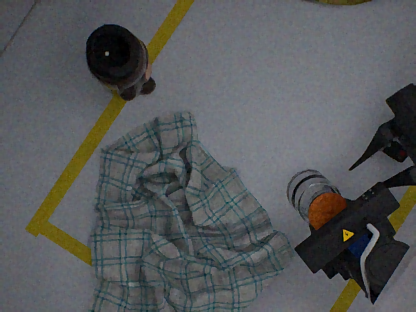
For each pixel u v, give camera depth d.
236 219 1.414
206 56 1.424
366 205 1.037
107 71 1.240
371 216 1.042
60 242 1.412
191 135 1.403
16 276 1.409
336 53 1.427
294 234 1.418
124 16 1.424
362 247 1.076
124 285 1.391
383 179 1.422
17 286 1.409
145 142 1.417
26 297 1.408
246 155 1.420
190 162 1.381
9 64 1.419
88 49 1.244
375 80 1.427
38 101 1.418
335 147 1.423
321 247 1.041
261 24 1.427
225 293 1.381
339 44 1.428
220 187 1.402
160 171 1.389
